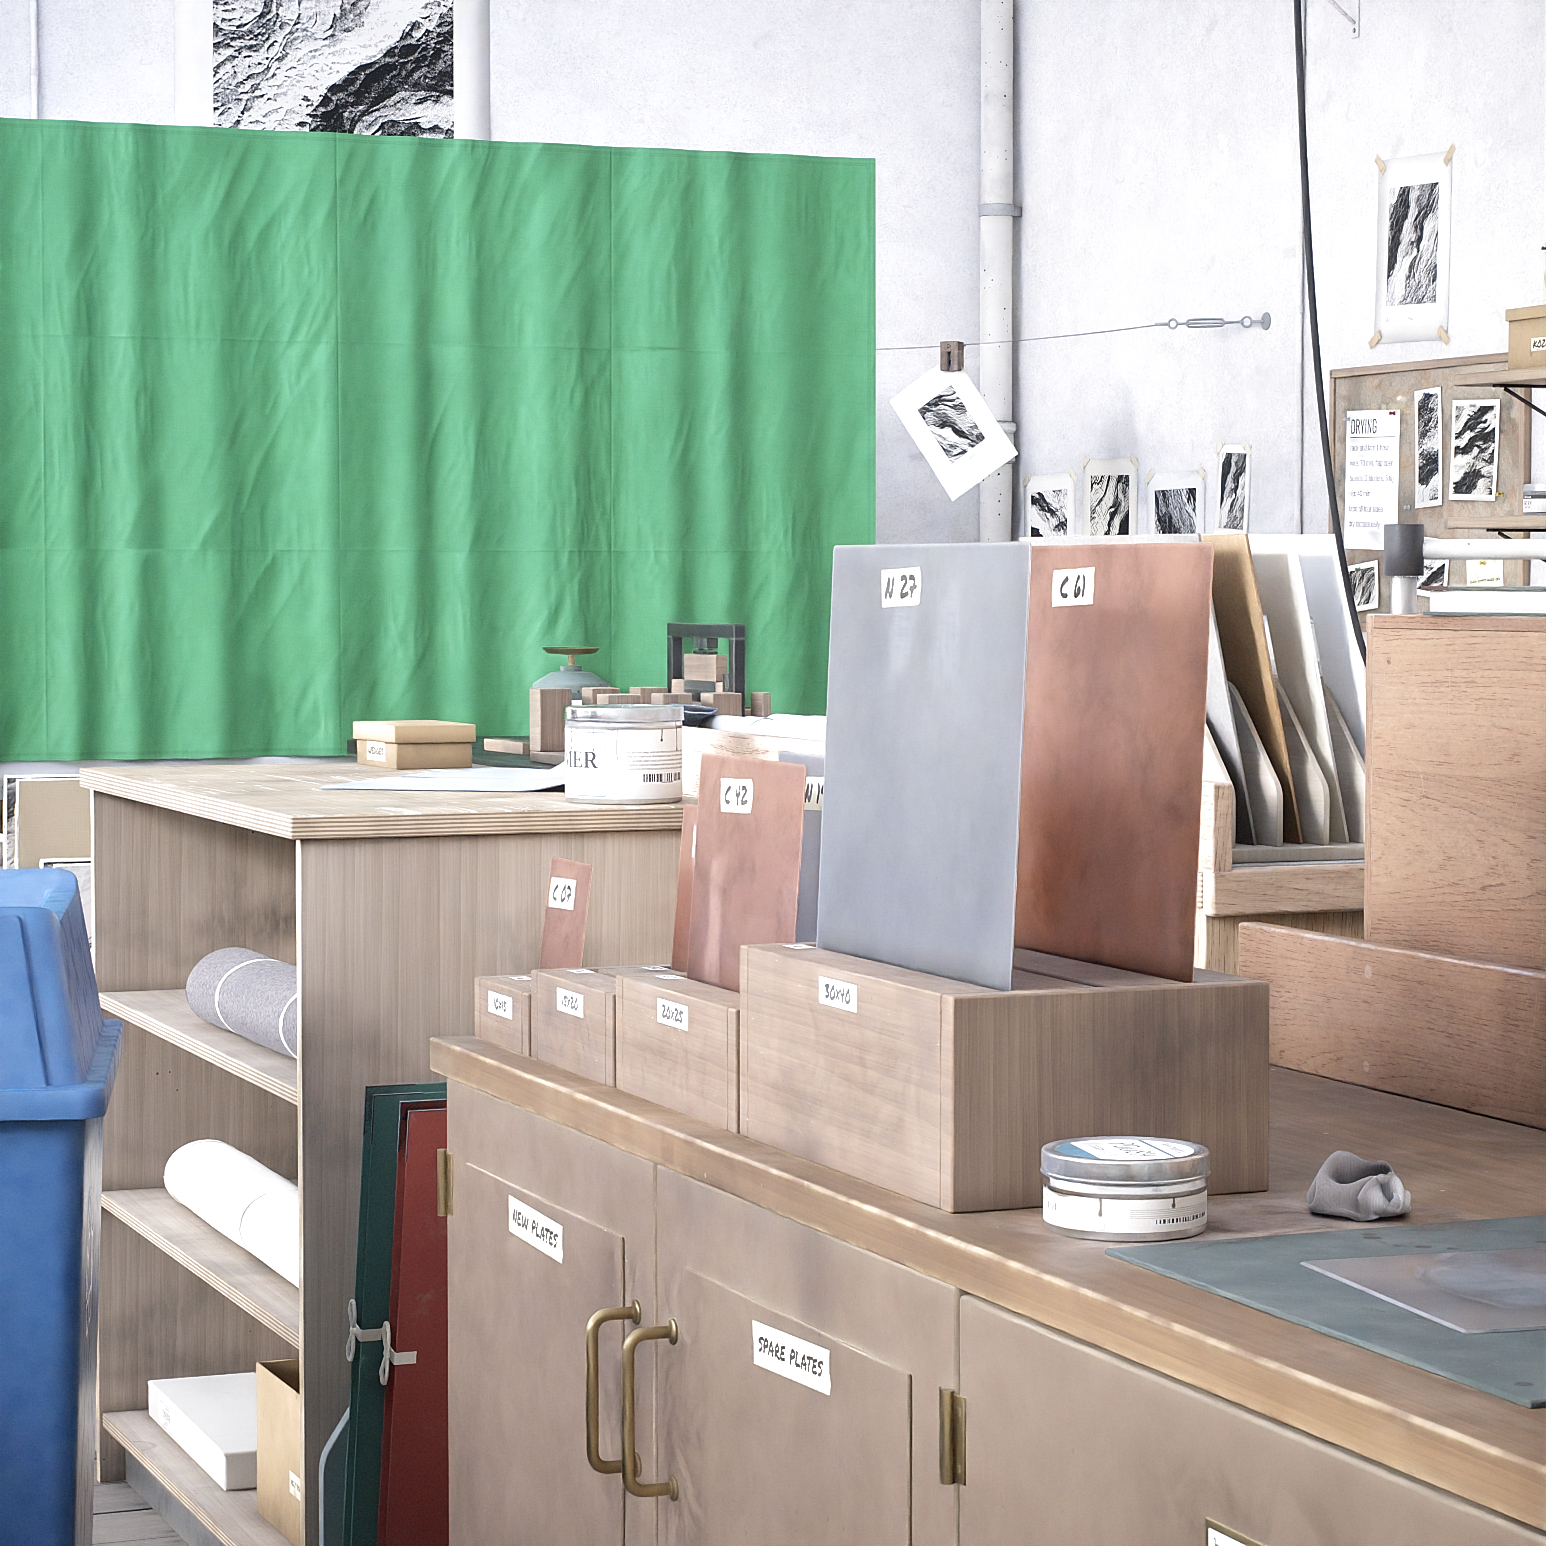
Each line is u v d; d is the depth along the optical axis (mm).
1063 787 2468
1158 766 2347
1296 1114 2635
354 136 6017
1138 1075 2265
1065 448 9155
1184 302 8582
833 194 6352
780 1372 2408
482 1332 2992
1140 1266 2050
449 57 8848
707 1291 2527
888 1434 2251
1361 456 7852
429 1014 3807
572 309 6167
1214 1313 1924
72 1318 3218
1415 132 7661
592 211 6183
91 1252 3481
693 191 6249
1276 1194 2294
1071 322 9112
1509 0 7336
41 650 5867
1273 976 2969
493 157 6114
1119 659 2399
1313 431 8061
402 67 8805
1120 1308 1949
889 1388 2249
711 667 4709
